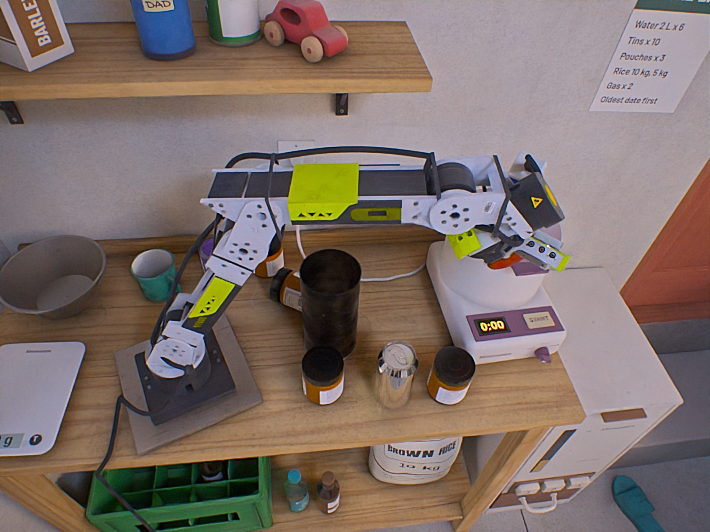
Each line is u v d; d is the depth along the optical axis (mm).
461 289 905
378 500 1389
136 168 922
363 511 1367
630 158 1050
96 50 654
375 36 726
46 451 749
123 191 957
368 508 1373
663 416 1094
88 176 922
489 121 940
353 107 884
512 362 922
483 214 520
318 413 833
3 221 974
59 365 848
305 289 773
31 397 805
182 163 927
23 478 860
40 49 604
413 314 988
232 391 830
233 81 612
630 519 1520
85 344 901
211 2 639
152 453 771
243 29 665
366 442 815
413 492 1409
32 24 584
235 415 823
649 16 818
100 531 1159
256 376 875
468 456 1602
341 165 557
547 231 843
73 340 905
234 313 967
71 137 859
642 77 904
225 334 918
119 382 852
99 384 847
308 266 825
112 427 796
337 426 819
